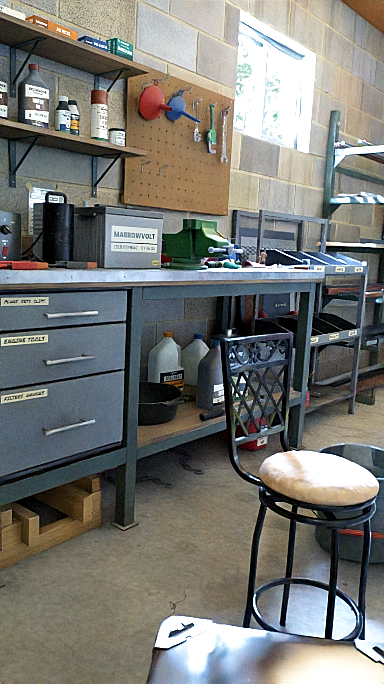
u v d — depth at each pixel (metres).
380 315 4.824
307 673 0.877
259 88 3.412
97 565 1.765
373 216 4.577
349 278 4.412
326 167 3.882
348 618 1.571
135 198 2.580
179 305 2.950
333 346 4.355
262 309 3.449
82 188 2.386
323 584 1.456
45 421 1.684
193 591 1.657
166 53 2.638
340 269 3.185
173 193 2.762
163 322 2.882
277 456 1.348
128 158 2.516
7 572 1.704
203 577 1.730
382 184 4.592
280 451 2.853
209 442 2.931
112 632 1.465
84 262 1.794
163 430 2.145
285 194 3.560
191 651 0.912
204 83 2.860
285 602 1.505
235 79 3.038
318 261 3.126
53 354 1.673
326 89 3.757
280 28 3.280
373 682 0.865
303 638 0.956
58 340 1.679
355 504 1.194
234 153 3.119
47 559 1.784
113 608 1.561
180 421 2.265
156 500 2.235
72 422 1.763
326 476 1.240
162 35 2.604
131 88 2.474
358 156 4.233
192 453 2.763
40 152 2.212
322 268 3.026
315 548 1.934
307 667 0.890
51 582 1.665
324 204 3.914
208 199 2.965
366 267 3.441
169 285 2.002
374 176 4.488
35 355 1.626
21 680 1.291
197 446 2.864
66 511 1.950
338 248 3.881
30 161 2.184
